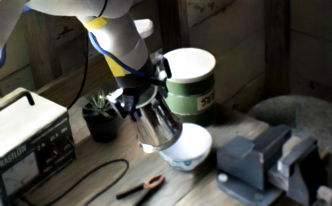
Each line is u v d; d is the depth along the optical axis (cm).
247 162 124.1
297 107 213.2
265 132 123.3
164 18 194.1
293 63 243.1
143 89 118.7
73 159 140.9
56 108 136.6
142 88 118.3
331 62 229.6
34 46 159.0
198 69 141.5
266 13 237.3
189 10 206.2
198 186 130.3
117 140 147.9
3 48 79.0
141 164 139.1
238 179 128.2
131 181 134.7
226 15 221.4
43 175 135.0
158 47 200.2
